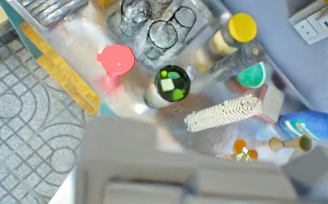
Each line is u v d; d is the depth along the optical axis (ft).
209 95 2.258
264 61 2.395
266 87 2.384
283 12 2.008
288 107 2.530
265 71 2.367
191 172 0.209
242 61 1.854
